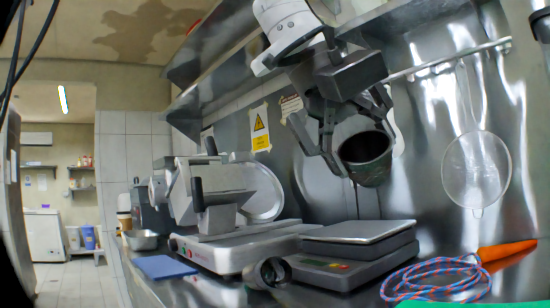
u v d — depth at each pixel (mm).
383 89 412
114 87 2171
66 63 1834
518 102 635
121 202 1755
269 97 1383
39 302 1476
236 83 1380
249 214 1067
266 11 373
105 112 2086
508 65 651
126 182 2133
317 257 718
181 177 741
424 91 840
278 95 1334
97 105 2038
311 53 367
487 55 650
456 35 758
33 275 1661
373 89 418
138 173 2227
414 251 712
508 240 635
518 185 630
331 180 1101
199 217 696
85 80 1970
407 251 691
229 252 705
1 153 1271
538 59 585
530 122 611
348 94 306
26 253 1636
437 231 796
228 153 1664
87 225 3780
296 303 525
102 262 3536
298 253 781
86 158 4052
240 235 886
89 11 1389
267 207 1131
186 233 946
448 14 760
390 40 922
